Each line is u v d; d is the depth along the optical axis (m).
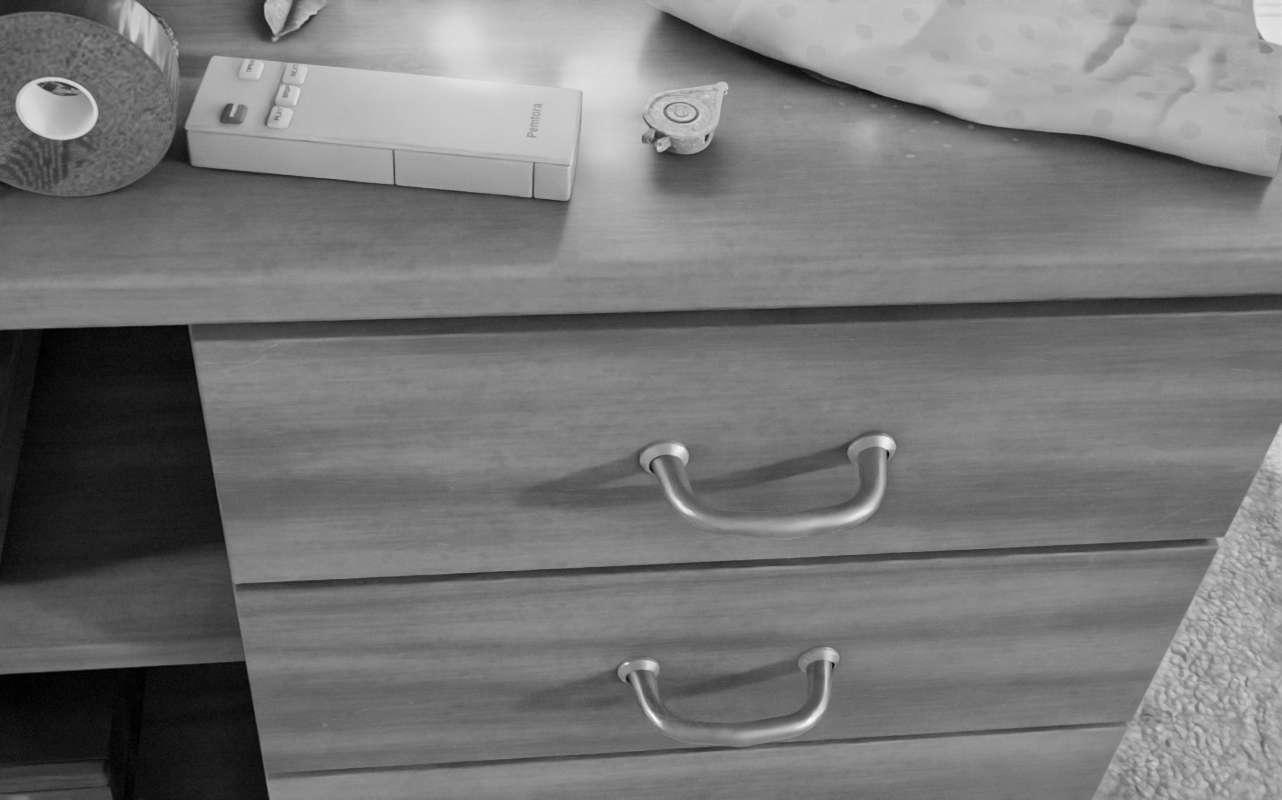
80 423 0.925
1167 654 1.280
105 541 0.870
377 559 0.754
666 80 0.734
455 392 0.683
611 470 0.728
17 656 0.825
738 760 0.913
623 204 0.675
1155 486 0.780
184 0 0.750
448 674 0.824
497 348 0.667
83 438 0.917
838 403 0.713
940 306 0.691
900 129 0.722
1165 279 0.686
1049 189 0.700
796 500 0.757
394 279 0.640
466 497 0.730
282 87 0.673
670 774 0.916
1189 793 1.197
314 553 0.746
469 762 0.891
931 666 0.868
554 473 0.725
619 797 0.927
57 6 0.598
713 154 0.701
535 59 0.738
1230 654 1.285
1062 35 0.772
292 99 0.668
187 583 0.856
